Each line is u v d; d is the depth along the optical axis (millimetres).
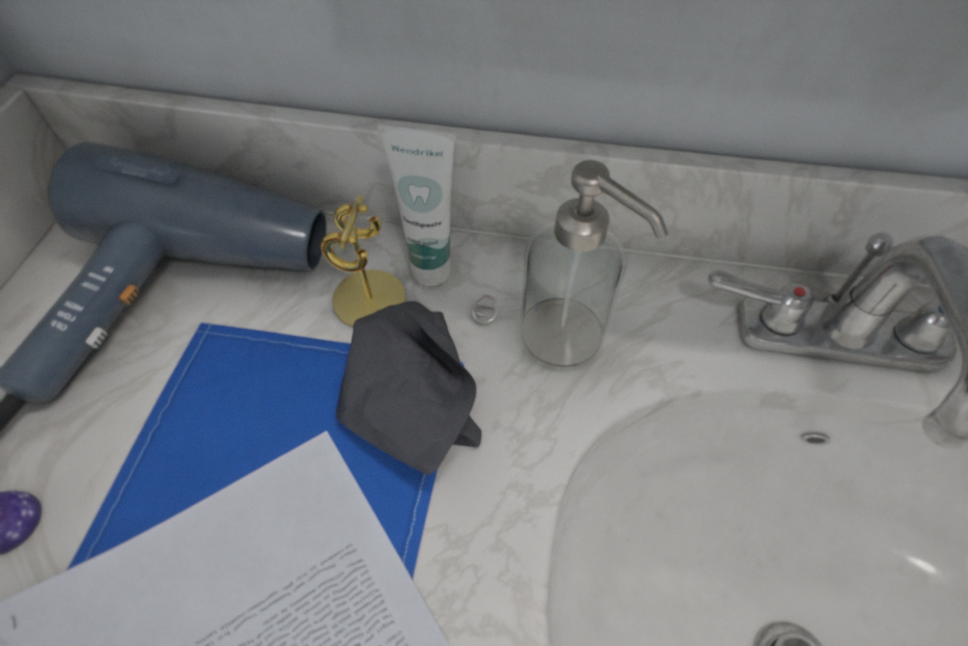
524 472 439
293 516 418
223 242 500
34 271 541
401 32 452
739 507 573
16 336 502
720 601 543
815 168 479
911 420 486
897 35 402
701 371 489
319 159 534
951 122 443
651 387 481
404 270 547
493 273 546
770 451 550
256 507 422
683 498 571
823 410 498
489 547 409
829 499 565
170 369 486
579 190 367
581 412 467
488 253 560
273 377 481
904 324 489
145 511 421
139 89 528
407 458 417
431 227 480
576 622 500
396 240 568
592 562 532
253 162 550
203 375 482
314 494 427
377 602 388
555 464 443
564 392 477
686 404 494
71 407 466
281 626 379
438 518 420
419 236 487
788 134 469
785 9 399
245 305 523
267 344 499
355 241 440
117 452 446
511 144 493
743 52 425
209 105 517
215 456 443
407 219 480
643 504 564
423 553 406
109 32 494
